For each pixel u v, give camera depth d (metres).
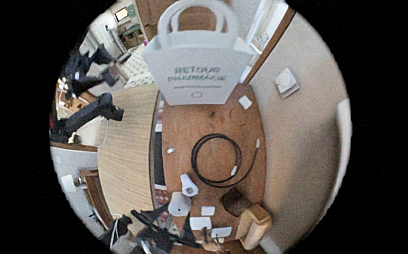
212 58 0.138
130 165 0.248
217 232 0.216
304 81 0.098
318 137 0.077
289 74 0.131
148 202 0.220
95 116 0.156
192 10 0.277
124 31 0.899
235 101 0.353
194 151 0.305
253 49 1.189
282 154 0.221
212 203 0.263
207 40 0.160
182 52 0.120
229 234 0.210
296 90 0.139
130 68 1.450
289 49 0.094
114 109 0.230
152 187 0.258
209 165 0.296
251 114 0.344
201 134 0.318
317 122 0.081
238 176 0.290
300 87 0.121
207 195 0.271
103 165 0.229
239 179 0.287
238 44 0.152
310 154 0.100
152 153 0.295
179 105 0.338
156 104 0.314
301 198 0.075
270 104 0.279
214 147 0.310
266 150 0.318
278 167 0.231
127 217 0.168
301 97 0.127
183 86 0.227
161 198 0.954
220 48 0.112
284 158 0.208
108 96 0.182
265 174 0.291
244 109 0.347
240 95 0.361
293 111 0.170
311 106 0.096
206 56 0.133
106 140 0.258
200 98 0.299
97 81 0.071
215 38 0.152
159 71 0.160
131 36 1.372
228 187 0.280
